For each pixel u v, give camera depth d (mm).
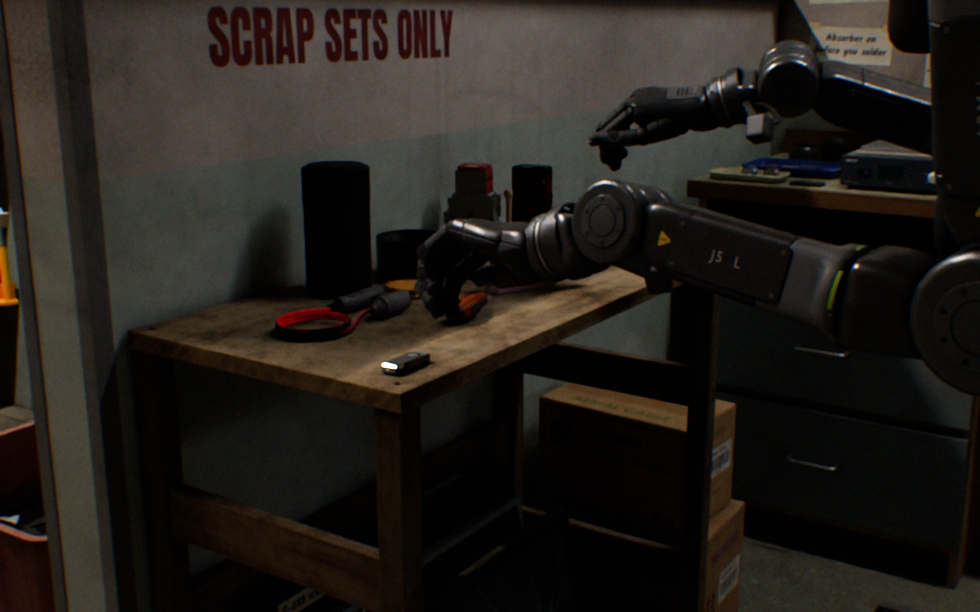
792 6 2693
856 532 2293
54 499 1257
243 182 1301
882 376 2142
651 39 2146
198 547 1321
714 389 1635
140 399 1199
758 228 805
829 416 2219
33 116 1132
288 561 1125
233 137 1278
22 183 1167
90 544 1237
